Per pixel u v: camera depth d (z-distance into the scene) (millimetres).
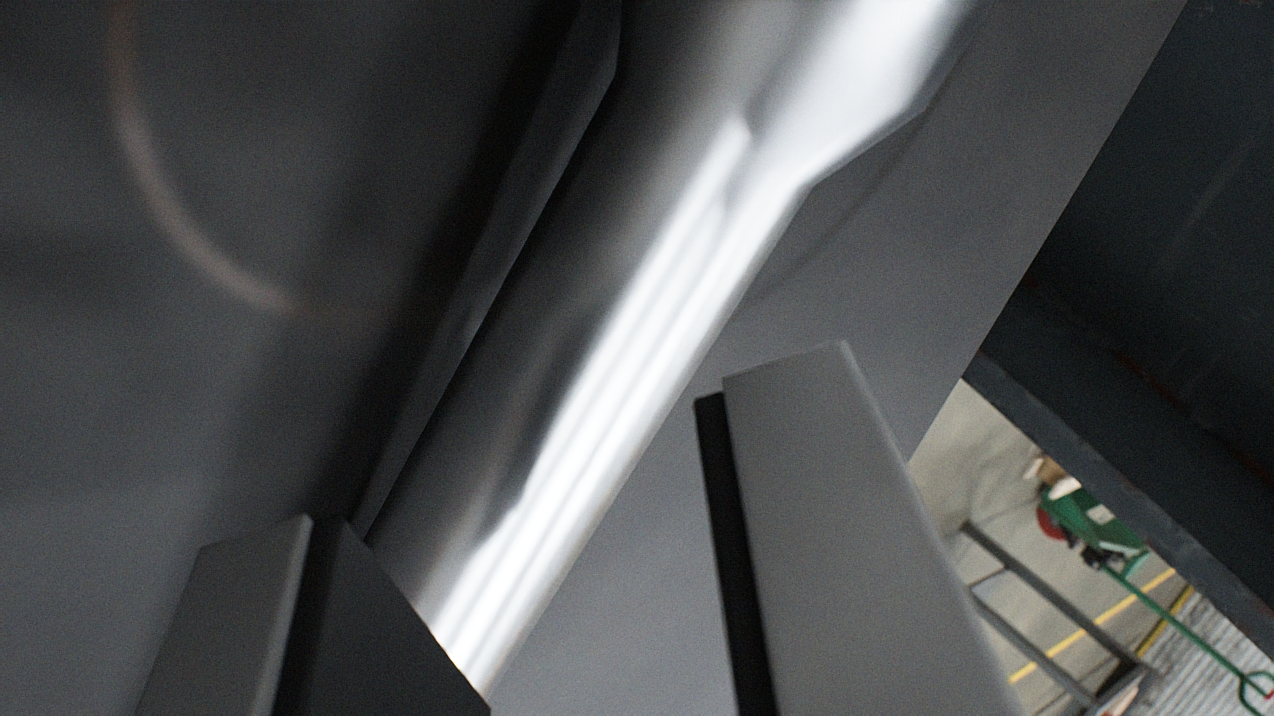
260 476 94
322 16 73
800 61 71
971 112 138
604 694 169
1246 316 444
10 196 66
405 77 80
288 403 91
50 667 90
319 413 94
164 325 79
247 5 69
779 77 72
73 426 79
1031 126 151
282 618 65
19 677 89
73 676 93
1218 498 407
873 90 73
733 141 76
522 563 90
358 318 90
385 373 96
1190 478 410
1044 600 6280
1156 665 11071
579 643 153
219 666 63
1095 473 390
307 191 80
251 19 70
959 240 157
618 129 79
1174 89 453
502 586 91
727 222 79
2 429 75
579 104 93
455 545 90
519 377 85
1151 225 464
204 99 71
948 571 51
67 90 65
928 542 52
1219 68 442
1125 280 472
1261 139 434
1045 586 4096
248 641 64
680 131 77
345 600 68
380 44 77
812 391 62
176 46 67
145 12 65
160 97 69
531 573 92
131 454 83
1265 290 438
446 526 89
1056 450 398
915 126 131
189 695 62
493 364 86
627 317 82
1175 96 453
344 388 94
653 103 77
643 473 137
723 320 87
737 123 75
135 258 74
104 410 79
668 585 161
